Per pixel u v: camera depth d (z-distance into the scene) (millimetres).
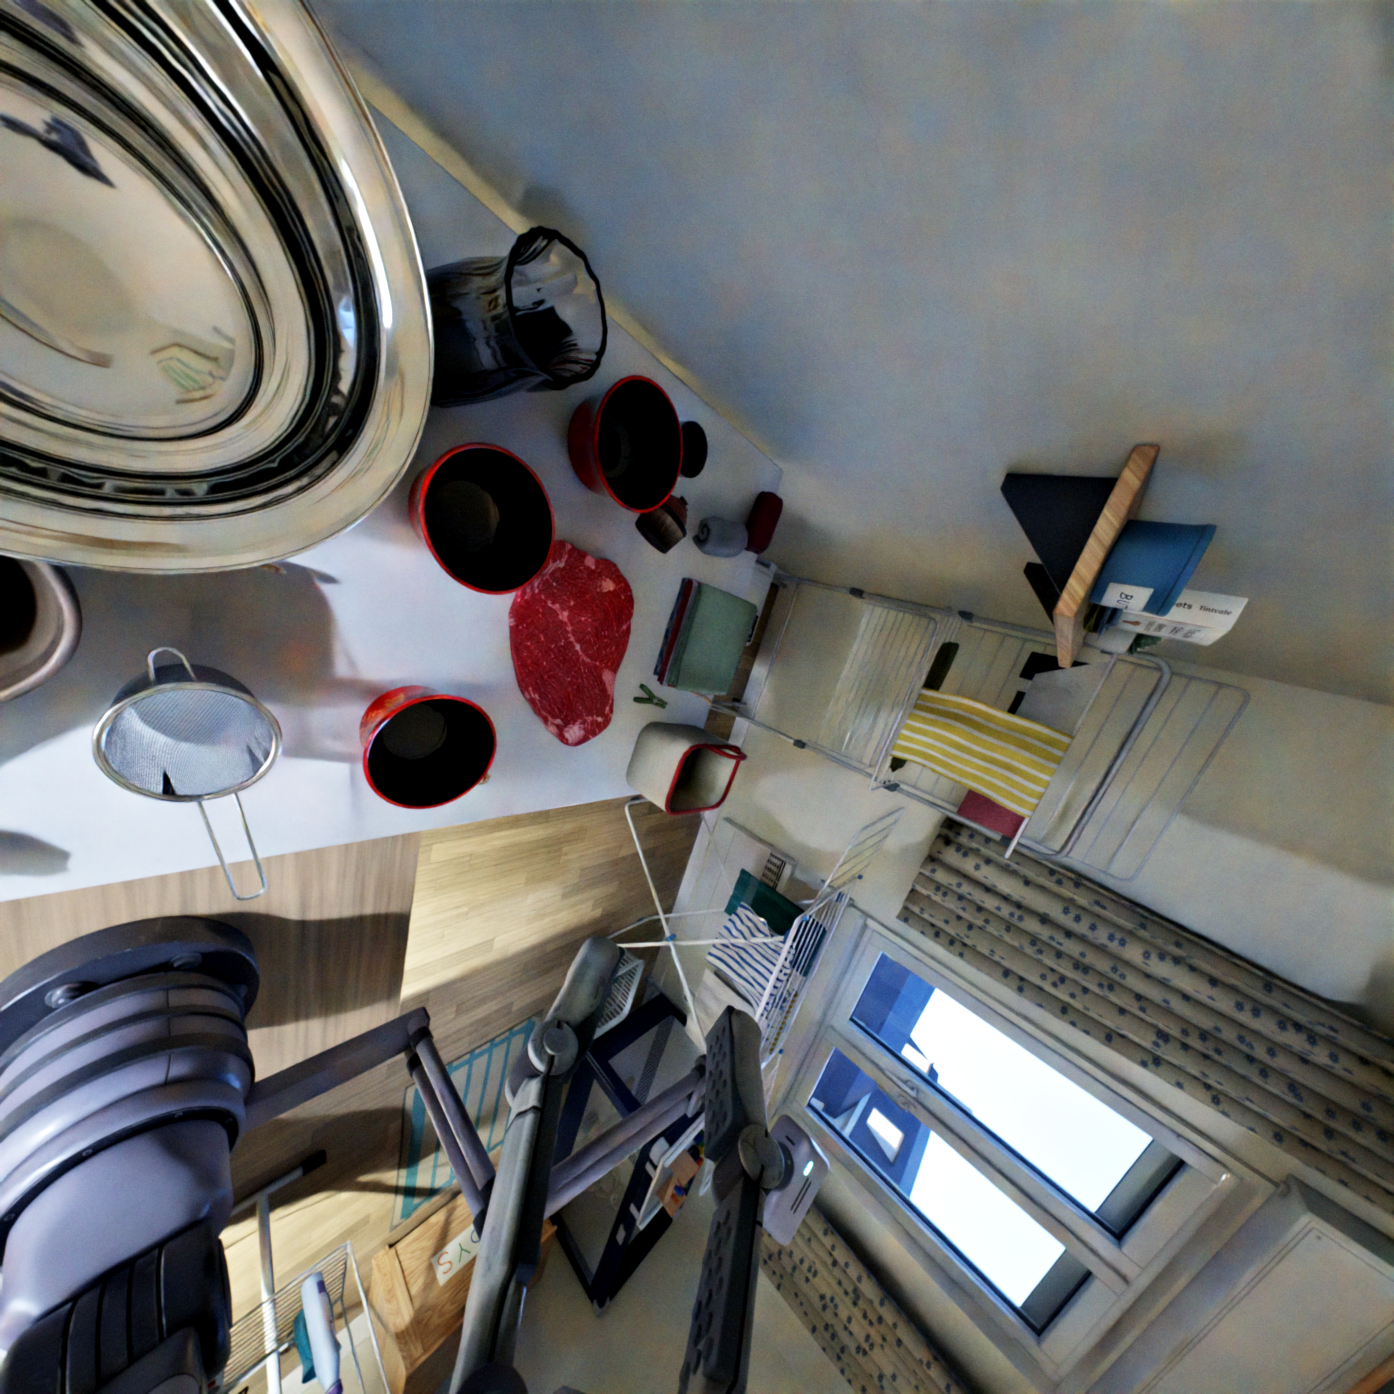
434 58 288
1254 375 333
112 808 354
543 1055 103
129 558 163
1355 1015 1203
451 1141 507
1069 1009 1472
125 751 320
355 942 686
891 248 322
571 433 476
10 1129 355
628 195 345
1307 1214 1178
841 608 2069
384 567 420
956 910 1659
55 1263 318
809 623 2171
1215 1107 1251
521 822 1651
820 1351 2211
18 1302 305
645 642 693
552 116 302
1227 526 550
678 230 363
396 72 305
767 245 351
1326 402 337
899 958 1989
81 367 229
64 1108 366
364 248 181
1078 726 1049
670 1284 2475
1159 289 293
